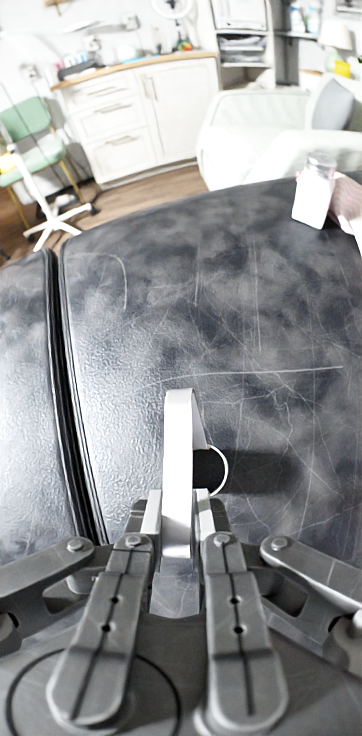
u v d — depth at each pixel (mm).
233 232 312
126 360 268
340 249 260
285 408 202
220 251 299
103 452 234
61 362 305
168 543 84
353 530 134
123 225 379
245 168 732
